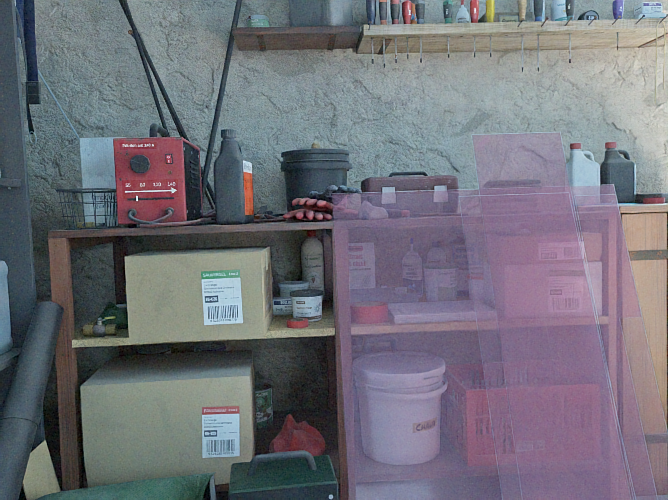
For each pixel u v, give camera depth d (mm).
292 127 2240
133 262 1549
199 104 2209
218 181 1638
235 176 1633
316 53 2217
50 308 1550
